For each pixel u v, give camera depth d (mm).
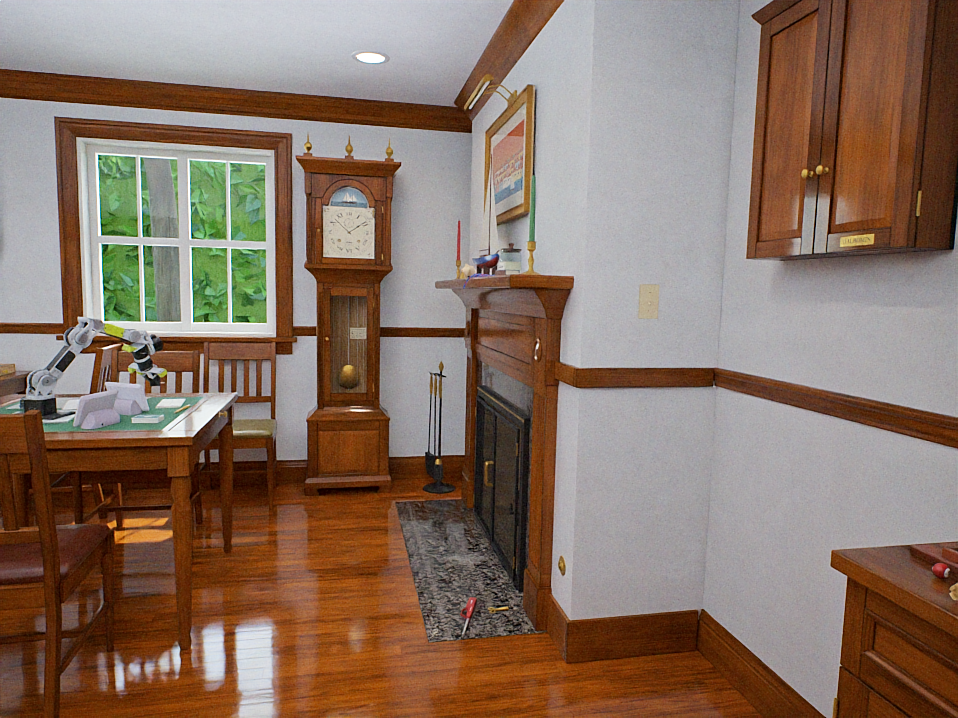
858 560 1005
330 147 4094
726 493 2202
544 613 2440
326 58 3319
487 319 3415
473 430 3782
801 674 1841
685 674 2193
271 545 3210
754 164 1861
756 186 1852
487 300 3146
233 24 2918
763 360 2009
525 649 2324
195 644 2306
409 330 4297
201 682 2086
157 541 3226
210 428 2587
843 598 1686
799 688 1849
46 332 3867
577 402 2176
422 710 1972
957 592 875
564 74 2308
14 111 3720
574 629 2230
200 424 2361
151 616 2494
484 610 2592
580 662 2250
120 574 2849
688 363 2230
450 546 3237
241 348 4033
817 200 1618
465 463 3924
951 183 1363
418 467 4411
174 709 1949
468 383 3838
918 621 912
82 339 2460
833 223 1566
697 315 2218
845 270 1681
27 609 2525
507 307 2829
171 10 2785
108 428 2260
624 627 2269
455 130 4233
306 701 2002
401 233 4241
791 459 1883
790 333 1888
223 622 2462
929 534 1439
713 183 2179
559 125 2361
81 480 2936
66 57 3395
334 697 2025
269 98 3922
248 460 4193
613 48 2060
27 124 3740
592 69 2053
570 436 2242
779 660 1933
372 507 3807
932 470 1432
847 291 1674
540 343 2386
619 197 2116
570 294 2244
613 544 2244
